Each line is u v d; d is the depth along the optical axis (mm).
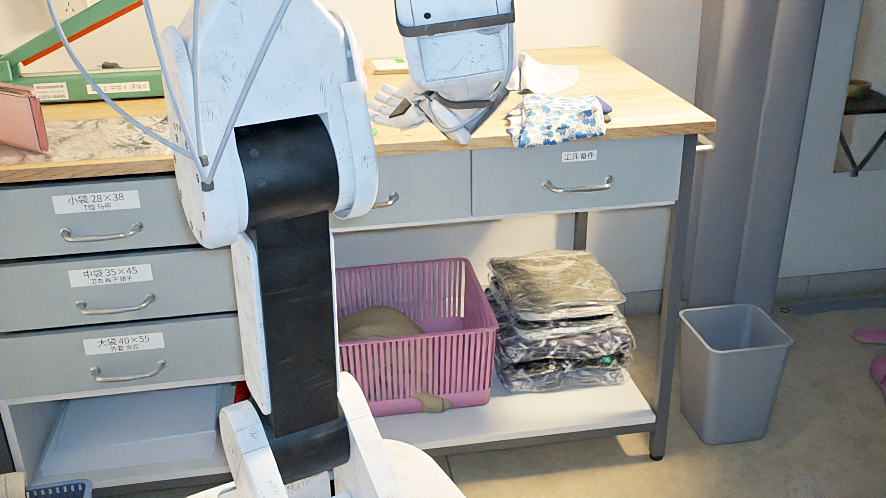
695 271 2464
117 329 1745
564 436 2042
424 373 2038
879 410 2283
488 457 2141
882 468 2076
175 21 2195
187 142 979
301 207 1091
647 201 1816
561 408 2095
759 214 2313
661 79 2461
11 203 1611
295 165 1063
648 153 1773
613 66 2169
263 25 1018
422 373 2110
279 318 1158
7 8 2124
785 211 2317
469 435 2008
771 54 2141
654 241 2668
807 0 2098
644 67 2438
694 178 2432
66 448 1977
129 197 1641
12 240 1640
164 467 1928
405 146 1665
